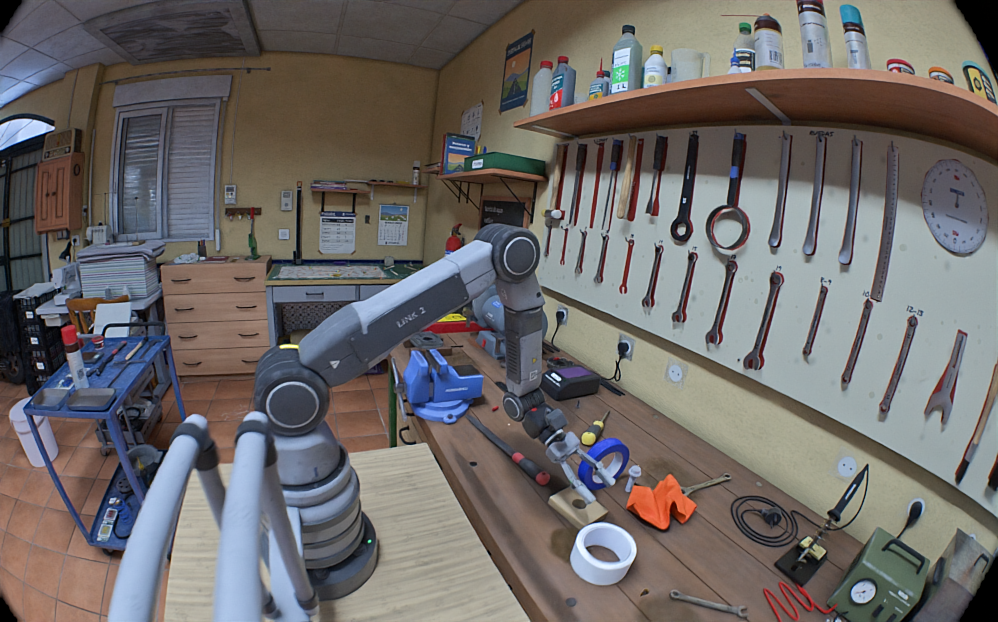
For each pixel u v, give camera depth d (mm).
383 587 502
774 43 495
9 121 1008
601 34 1182
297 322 3033
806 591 397
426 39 2239
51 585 471
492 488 703
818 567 433
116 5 875
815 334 628
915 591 187
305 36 2073
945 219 326
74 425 1489
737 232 796
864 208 502
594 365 1365
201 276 2253
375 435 2235
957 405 304
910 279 422
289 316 2988
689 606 430
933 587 149
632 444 887
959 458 272
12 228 1457
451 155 2033
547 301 1631
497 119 1980
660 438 917
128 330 1505
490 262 512
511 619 469
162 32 1400
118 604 56
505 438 878
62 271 1493
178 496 131
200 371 2417
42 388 729
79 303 1436
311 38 2120
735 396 851
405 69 2769
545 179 1572
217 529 524
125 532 938
